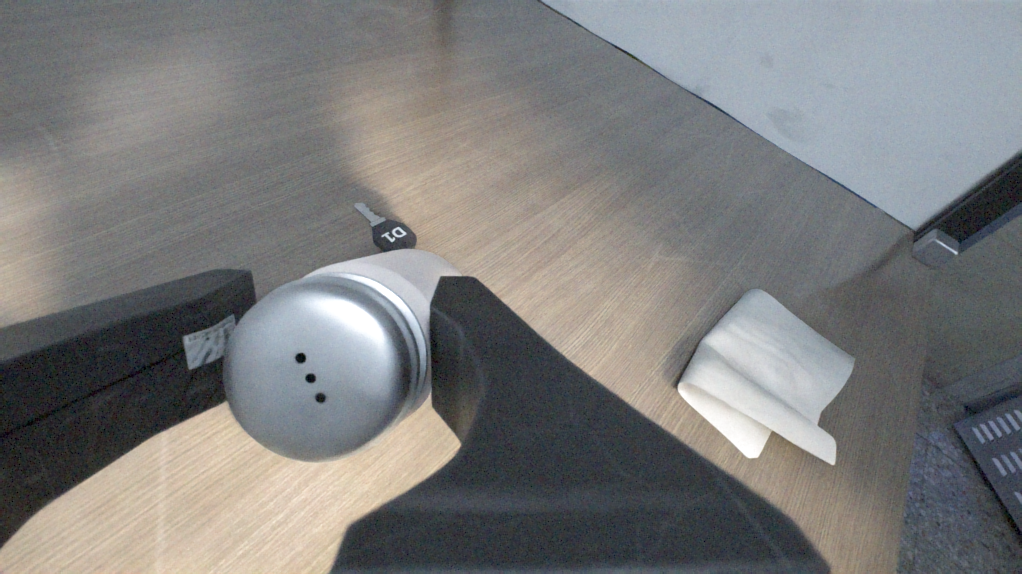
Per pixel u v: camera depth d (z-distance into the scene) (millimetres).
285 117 341
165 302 81
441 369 87
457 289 96
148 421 80
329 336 80
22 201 241
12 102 284
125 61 337
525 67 498
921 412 1283
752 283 353
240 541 172
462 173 350
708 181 438
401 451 209
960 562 1005
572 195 368
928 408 1301
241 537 173
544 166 384
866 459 271
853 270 402
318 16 457
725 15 502
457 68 457
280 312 80
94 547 160
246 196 282
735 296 338
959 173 435
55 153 267
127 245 240
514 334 75
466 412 75
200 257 247
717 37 519
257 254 257
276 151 315
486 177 355
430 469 207
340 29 450
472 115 407
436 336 86
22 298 209
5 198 239
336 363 81
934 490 1117
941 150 436
